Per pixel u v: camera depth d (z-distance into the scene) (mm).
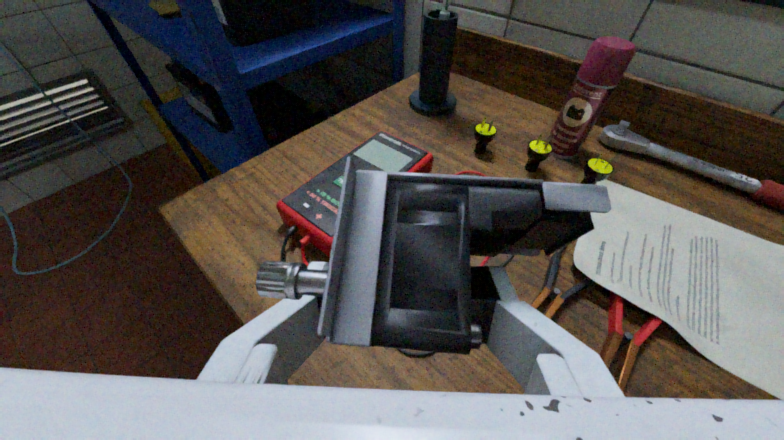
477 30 577
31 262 1345
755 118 380
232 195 407
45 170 1570
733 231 364
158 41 588
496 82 599
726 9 359
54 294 1242
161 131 1751
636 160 456
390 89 604
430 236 69
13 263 1329
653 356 270
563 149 448
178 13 682
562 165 448
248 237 360
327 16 667
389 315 63
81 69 1479
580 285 301
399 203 74
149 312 1193
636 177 430
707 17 373
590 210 70
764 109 383
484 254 105
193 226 371
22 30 1277
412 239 68
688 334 276
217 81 463
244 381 58
